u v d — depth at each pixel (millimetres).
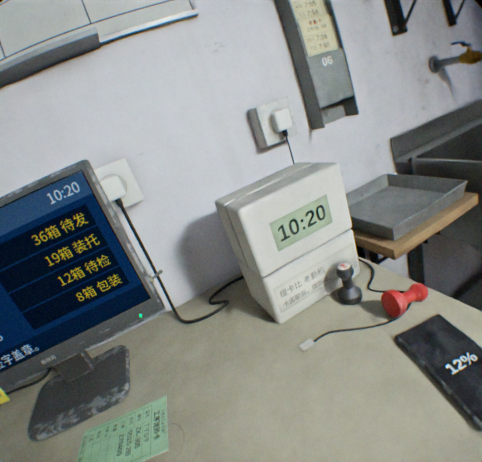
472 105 858
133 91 528
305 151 689
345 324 434
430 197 632
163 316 636
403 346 356
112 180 493
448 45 778
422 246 935
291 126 613
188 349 507
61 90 484
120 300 455
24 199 371
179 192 607
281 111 572
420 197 650
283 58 614
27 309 406
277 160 669
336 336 419
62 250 406
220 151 617
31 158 493
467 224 657
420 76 763
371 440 272
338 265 467
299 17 566
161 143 570
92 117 514
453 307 381
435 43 757
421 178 673
